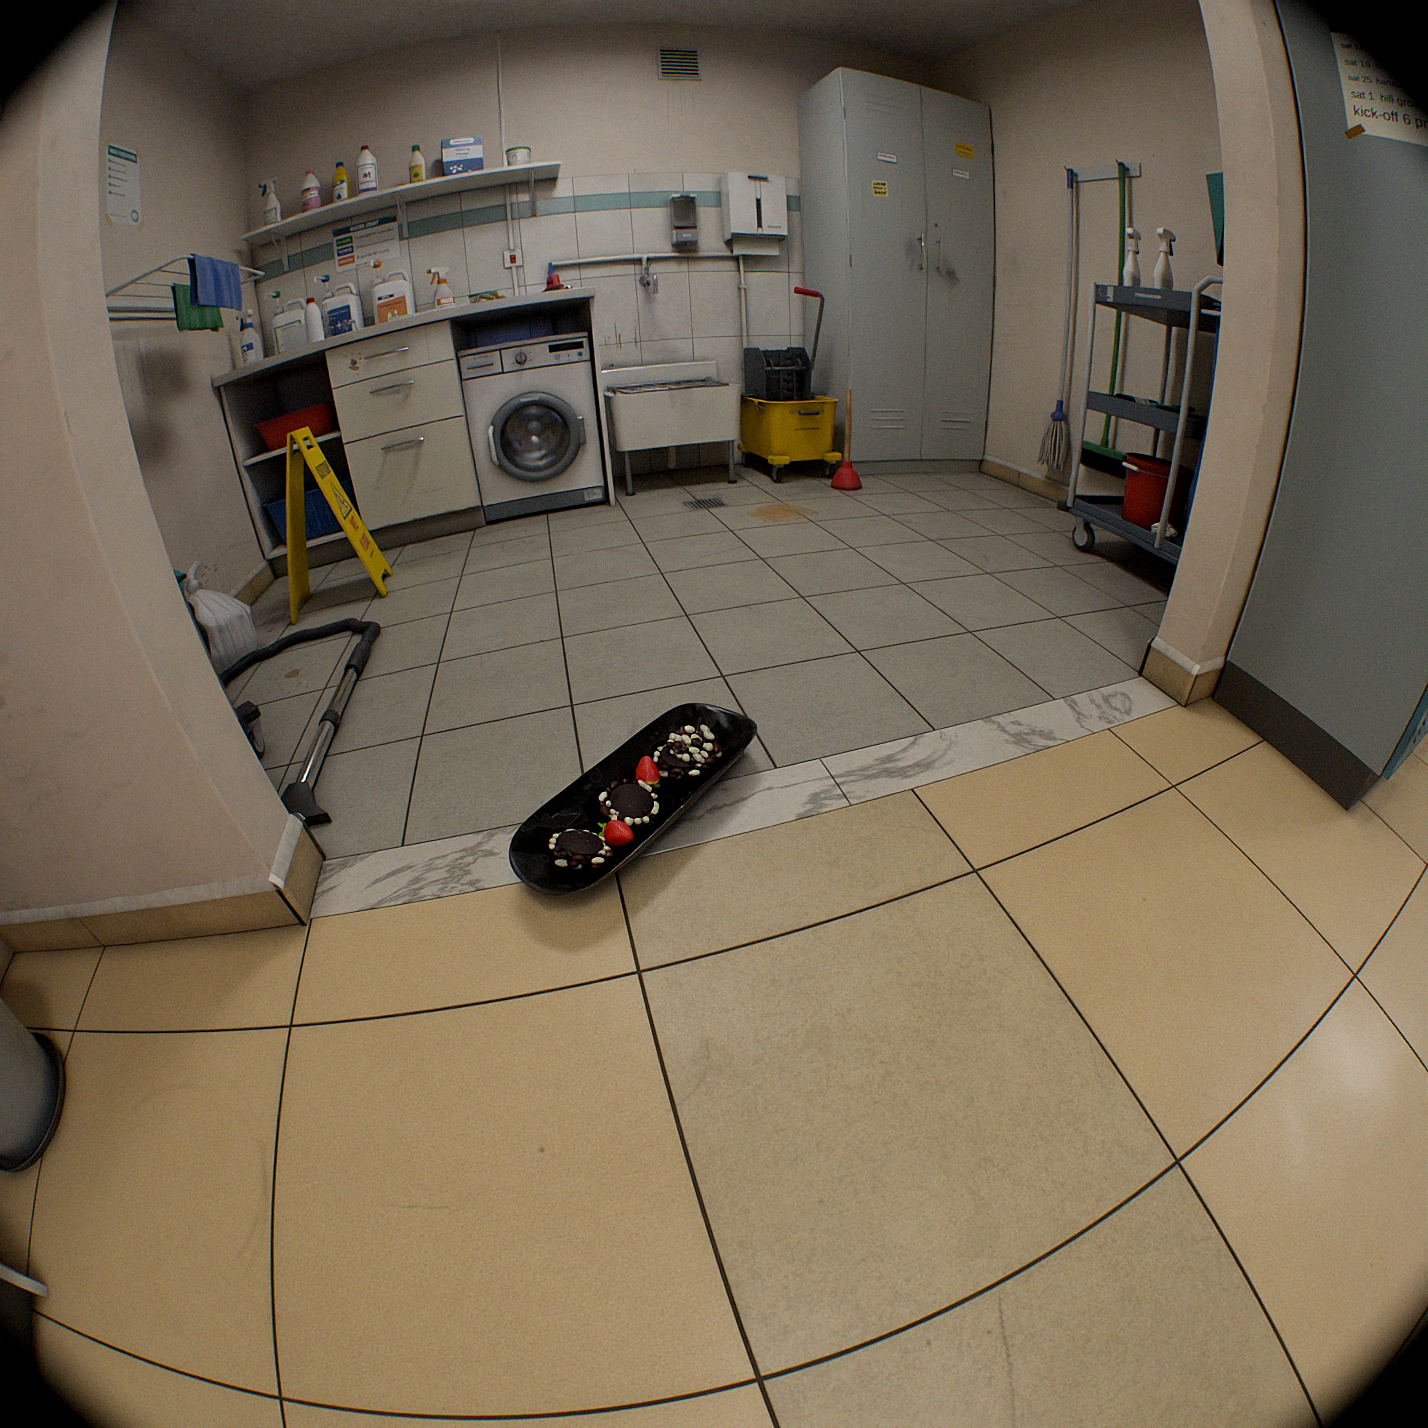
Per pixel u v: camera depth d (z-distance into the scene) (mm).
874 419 2452
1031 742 956
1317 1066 396
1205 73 682
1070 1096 474
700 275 2303
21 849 491
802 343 2603
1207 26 283
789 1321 337
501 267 2059
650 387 2261
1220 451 780
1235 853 693
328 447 2245
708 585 1564
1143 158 1142
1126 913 650
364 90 1342
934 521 2004
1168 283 1103
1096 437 1972
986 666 1168
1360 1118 315
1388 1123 288
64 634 402
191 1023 545
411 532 2161
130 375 1023
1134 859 720
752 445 2624
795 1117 504
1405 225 251
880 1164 454
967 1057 534
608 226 2071
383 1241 379
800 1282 367
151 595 472
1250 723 932
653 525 2050
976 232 2002
